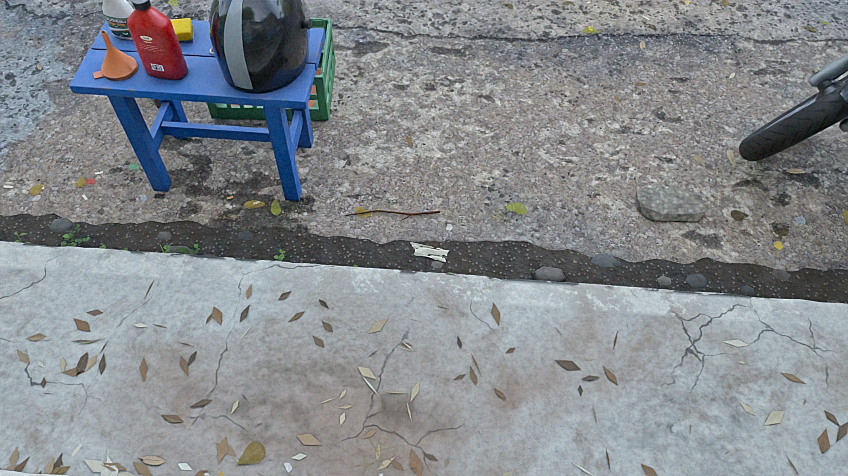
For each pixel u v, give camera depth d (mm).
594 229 2041
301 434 1452
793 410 1511
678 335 1614
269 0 1583
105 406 1477
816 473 1431
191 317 1609
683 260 1976
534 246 1994
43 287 1647
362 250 1969
